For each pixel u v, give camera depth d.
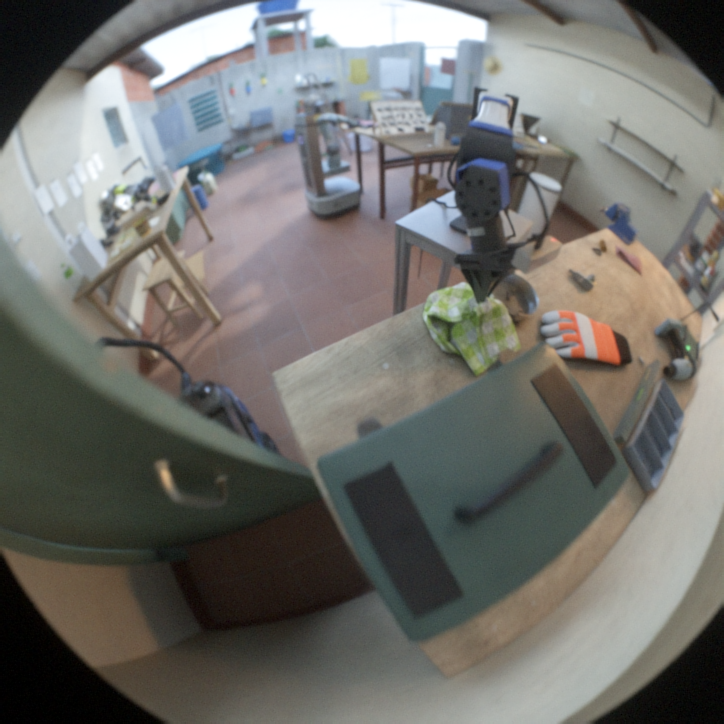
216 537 0.902
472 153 0.274
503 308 0.437
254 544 0.960
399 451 0.278
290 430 1.274
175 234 2.271
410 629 0.169
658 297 0.570
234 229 2.308
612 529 0.272
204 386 0.985
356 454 0.277
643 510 0.263
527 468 0.225
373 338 0.495
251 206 2.559
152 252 1.986
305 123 1.445
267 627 0.607
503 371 0.324
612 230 0.755
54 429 0.082
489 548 0.214
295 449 1.223
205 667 0.226
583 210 2.220
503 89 2.010
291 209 2.416
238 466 0.303
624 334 0.489
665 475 0.276
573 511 0.221
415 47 2.406
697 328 0.501
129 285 1.447
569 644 0.118
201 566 0.852
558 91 1.439
